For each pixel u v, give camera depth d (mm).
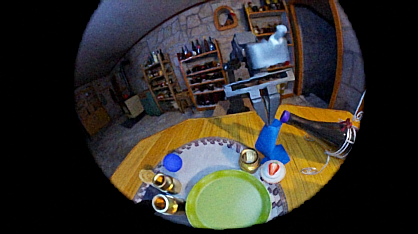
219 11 1388
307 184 77
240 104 687
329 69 1097
